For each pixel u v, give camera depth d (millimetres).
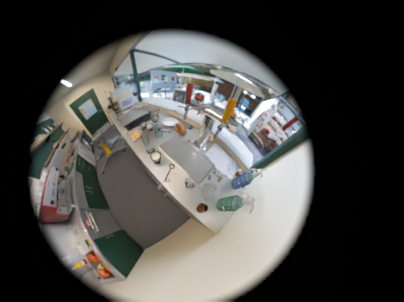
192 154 594
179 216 1231
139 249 799
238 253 100
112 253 337
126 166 1567
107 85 705
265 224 91
